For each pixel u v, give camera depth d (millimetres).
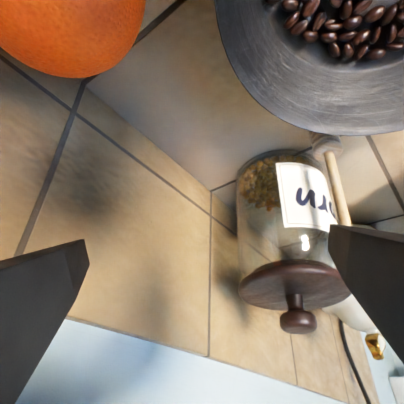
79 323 178
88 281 182
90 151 216
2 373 76
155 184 259
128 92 238
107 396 179
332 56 211
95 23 134
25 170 175
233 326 282
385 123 211
